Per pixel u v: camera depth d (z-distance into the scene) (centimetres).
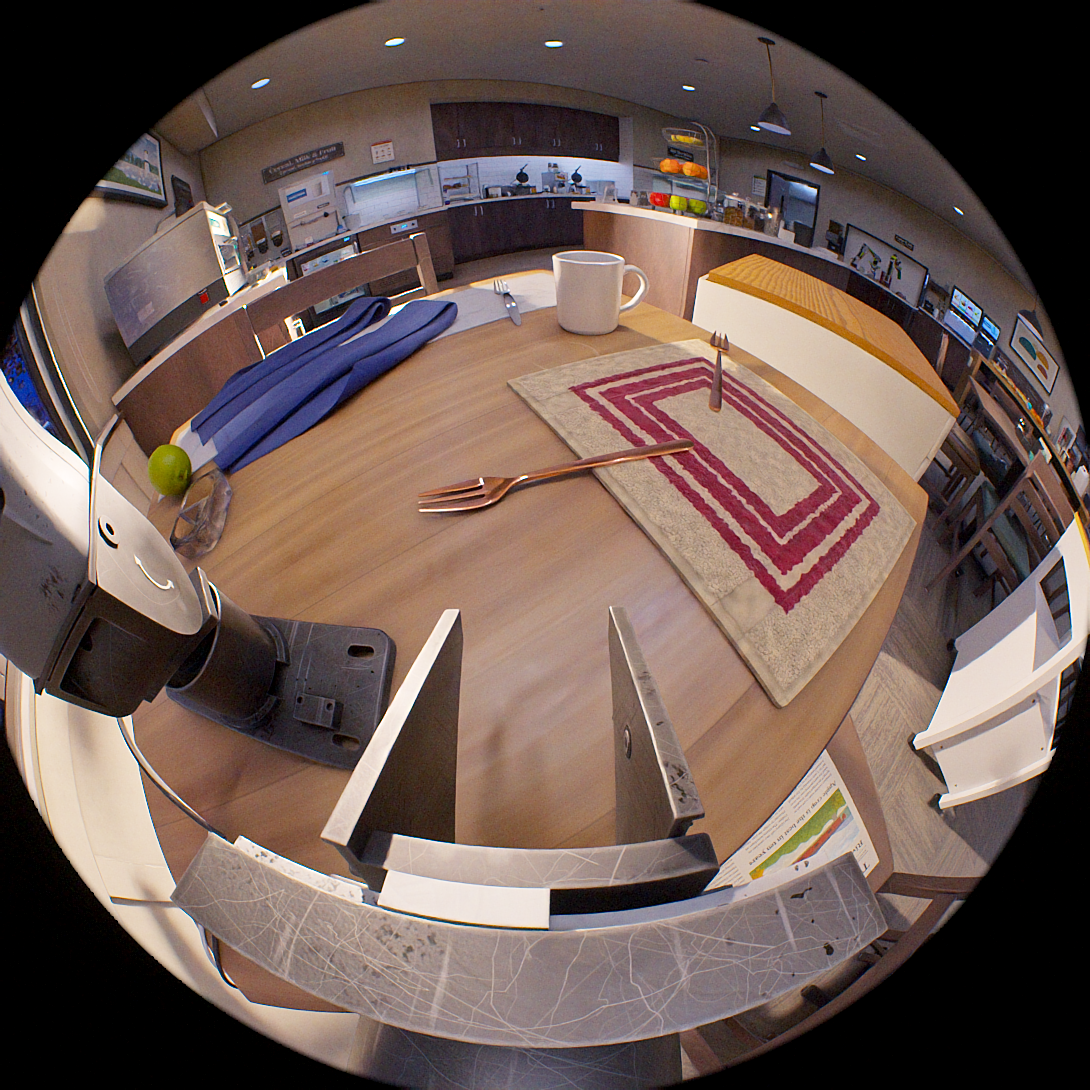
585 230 137.3
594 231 133.7
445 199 285.3
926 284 176.4
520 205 330.4
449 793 8.1
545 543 21.8
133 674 6.2
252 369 40.9
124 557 6.4
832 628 16.5
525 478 23.9
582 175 366.6
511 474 25.3
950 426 34.4
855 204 206.2
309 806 13.0
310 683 16.1
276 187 163.5
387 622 19.3
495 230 345.6
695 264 109.6
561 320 38.8
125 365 53.0
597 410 28.5
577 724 15.8
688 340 37.3
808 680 15.1
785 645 16.5
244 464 29.1
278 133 108.4
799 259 136.5
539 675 17.3
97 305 28.5
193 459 31.8
